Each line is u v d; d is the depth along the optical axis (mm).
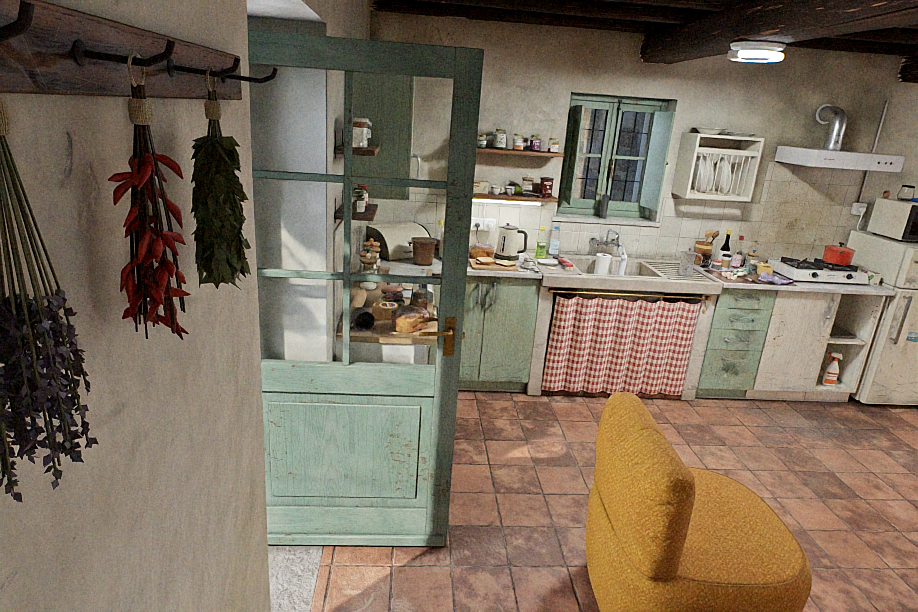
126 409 665
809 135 4155
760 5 2527
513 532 2705
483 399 3932
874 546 2785
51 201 511
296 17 1888
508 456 3300
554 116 3997
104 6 582
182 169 800
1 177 345
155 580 768
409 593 2326
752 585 1897
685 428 3744
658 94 3996
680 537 1850
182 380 833
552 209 4191
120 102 623
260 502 1332
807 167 4217
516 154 4062
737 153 3914
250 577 1272
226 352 1031
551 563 2534
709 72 3973
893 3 1838
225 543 1074
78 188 552
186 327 840
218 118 716
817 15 2169
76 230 551
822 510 3025
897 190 4326
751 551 2014
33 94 480
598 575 2180
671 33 3415
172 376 796
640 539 1899
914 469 3465
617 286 3768
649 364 3998
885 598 2475
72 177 541
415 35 3779
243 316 1127
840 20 2076
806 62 3994
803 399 4247
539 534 2705
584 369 3994
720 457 3443
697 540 2044
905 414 4154
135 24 648
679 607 1895
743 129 4110
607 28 3732
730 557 1984
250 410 1209
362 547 2548
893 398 4179
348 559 2475
